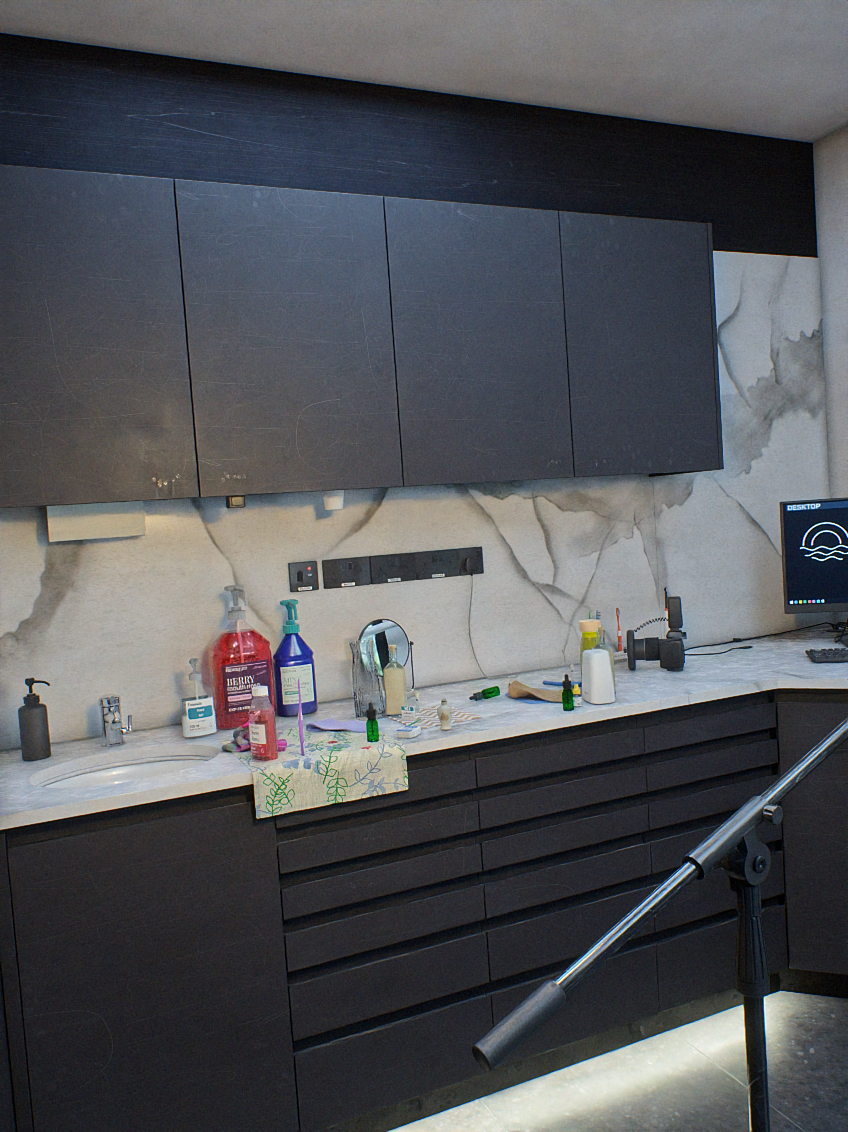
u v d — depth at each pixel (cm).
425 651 280.4
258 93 256.5
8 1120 165.4
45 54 234.3
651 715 246.7
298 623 263.9
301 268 226.0
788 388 337.0
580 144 299.4
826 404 344.5
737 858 99.6
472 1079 230.4
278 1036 203.6
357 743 215.4
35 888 182.6
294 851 204.0
